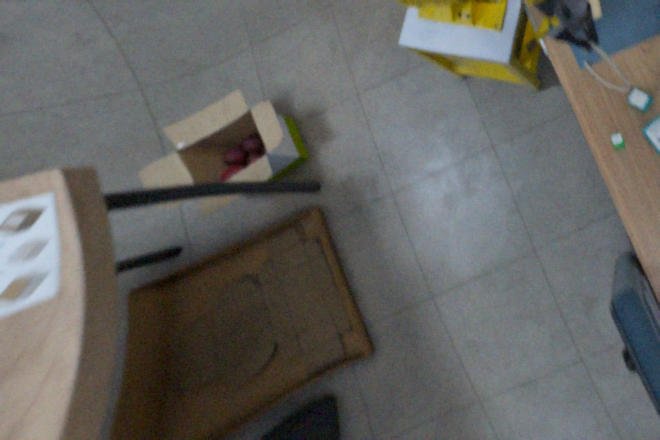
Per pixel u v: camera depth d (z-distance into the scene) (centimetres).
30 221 97.6
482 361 159.7
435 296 164.0
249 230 168.2
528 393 157.5
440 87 178.4
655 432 154.6
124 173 173.0
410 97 177.8
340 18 184.1
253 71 180.3
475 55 131.9
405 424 155.1
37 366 93.2
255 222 168.8
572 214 169.2
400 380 158.0
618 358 159.9
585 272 165.5
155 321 160.6
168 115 177.0
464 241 167.7
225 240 167.6
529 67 164.3
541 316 162.7
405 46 132.9
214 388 158.6
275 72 180.1
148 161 173.7
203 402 158.1
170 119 176.7
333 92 178.4
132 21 184.5
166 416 158.2
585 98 102.3
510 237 167.9
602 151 100.1
